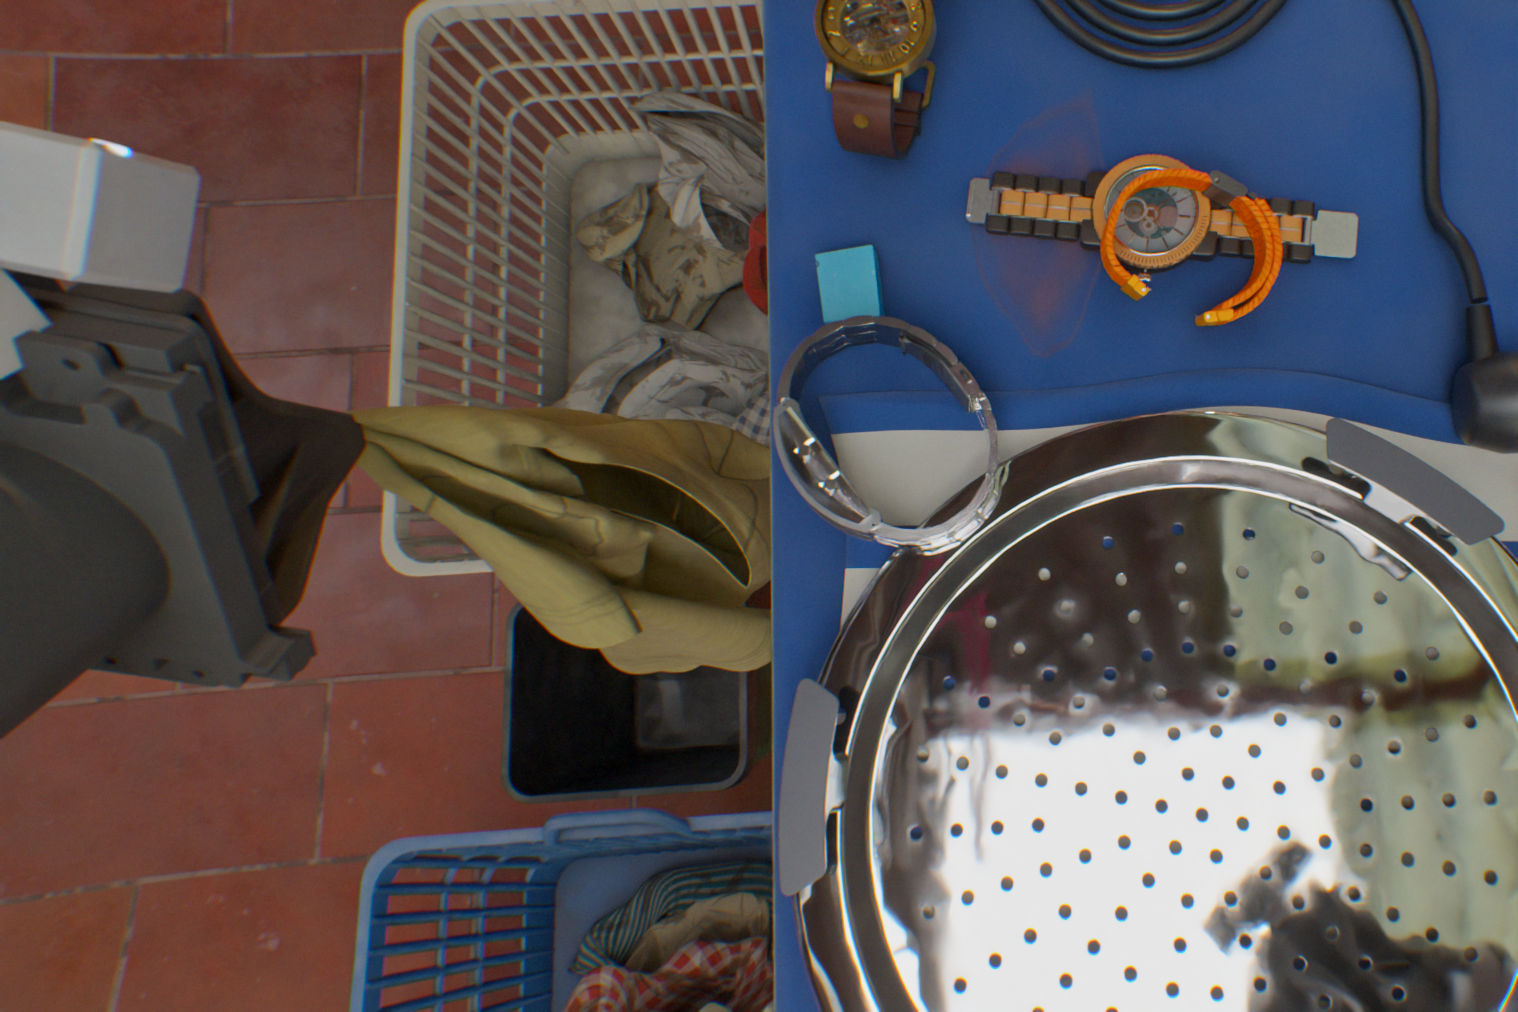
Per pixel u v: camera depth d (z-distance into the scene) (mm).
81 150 235
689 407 1237
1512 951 435
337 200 1441
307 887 1293
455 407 429
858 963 424
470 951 1280
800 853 404
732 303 1405
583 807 1306
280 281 1422
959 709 455
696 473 579
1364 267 494
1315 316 490
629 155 1434
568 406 1265
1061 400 483
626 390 1290
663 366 1238
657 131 1287
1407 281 493
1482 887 439
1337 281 493
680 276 1364
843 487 435
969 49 514
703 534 682
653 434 583
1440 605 460
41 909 1295
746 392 1230
